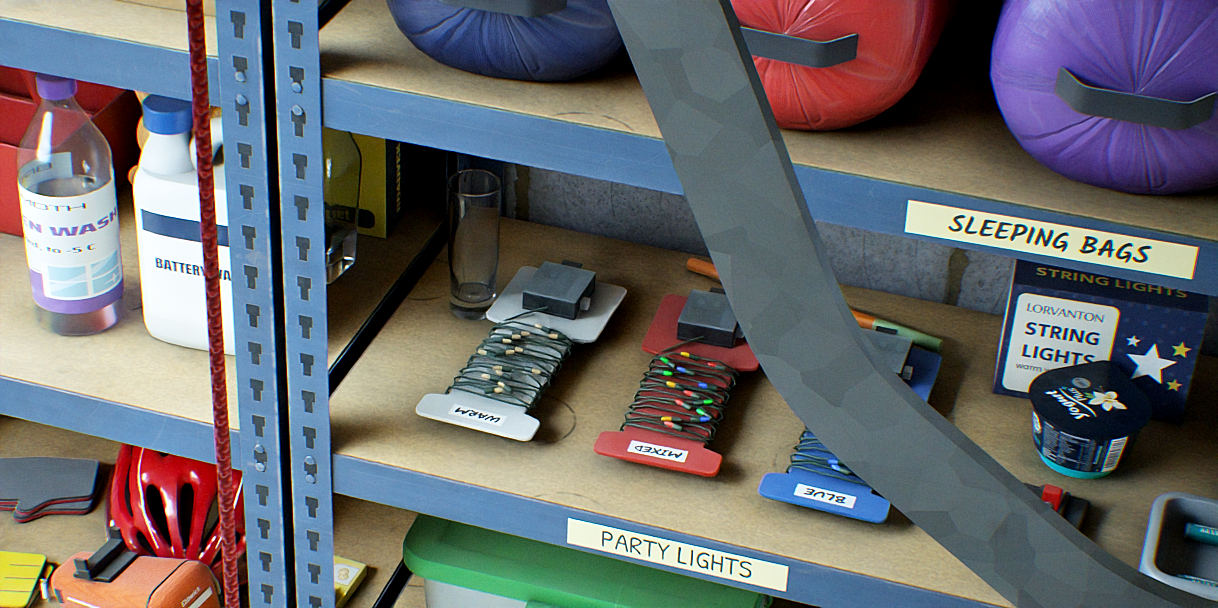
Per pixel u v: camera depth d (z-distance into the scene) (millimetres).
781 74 1507
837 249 2064
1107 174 1479
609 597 1886
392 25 1686
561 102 1583
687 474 1796
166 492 2151
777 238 465
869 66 1486
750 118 451
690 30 445
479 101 1579
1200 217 1471
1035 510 481
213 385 542
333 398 1871
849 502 1741
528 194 2145
